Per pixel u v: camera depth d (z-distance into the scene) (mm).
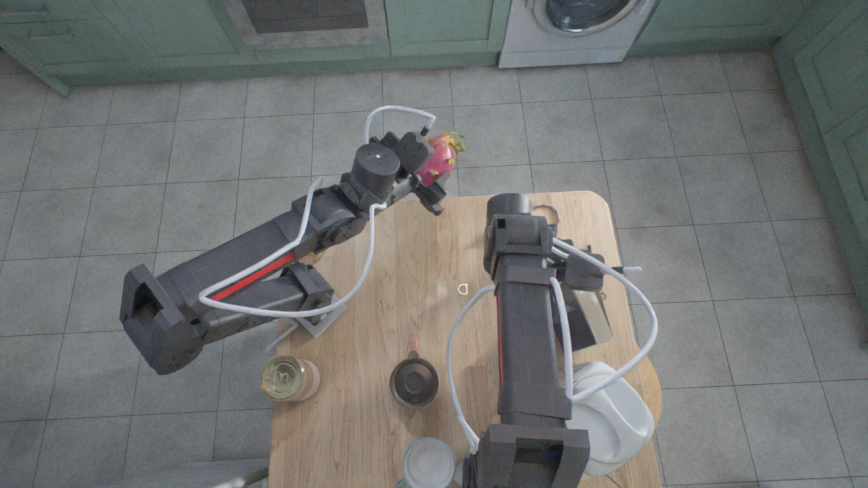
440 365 837
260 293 655
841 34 1727
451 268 895
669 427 1635
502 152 2004
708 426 1634
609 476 773
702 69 2120
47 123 2103
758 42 2098
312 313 515
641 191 1931
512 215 521
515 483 411
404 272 894
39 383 1732
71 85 2155
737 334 1734
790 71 2035
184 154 2036
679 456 1605
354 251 910
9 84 2178
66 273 1869
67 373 1741
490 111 2073
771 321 1747
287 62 2077
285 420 812
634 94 2085
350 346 851
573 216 924
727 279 1802
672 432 1630
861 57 1654
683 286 1797
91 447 1656
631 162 1975
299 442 800
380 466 785
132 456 1643
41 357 1763
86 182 2001
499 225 554
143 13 1724
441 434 799
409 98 2104
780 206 1896
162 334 469
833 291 1778
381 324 863
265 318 663
